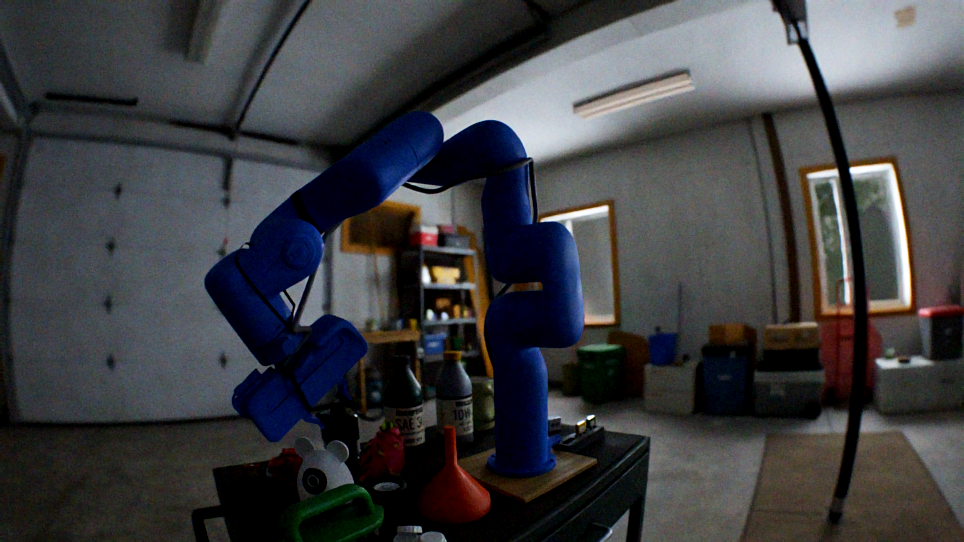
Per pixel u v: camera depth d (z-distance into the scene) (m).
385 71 2.798
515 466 0.603
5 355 1.294
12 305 1.419
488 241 0.643
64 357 1.842
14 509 0.538
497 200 0.622
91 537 0.774
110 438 1.879
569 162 4.991
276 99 2.940
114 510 1.063
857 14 1.368
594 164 4.740
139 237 2.525
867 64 1.829
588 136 4.224
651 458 2.322
